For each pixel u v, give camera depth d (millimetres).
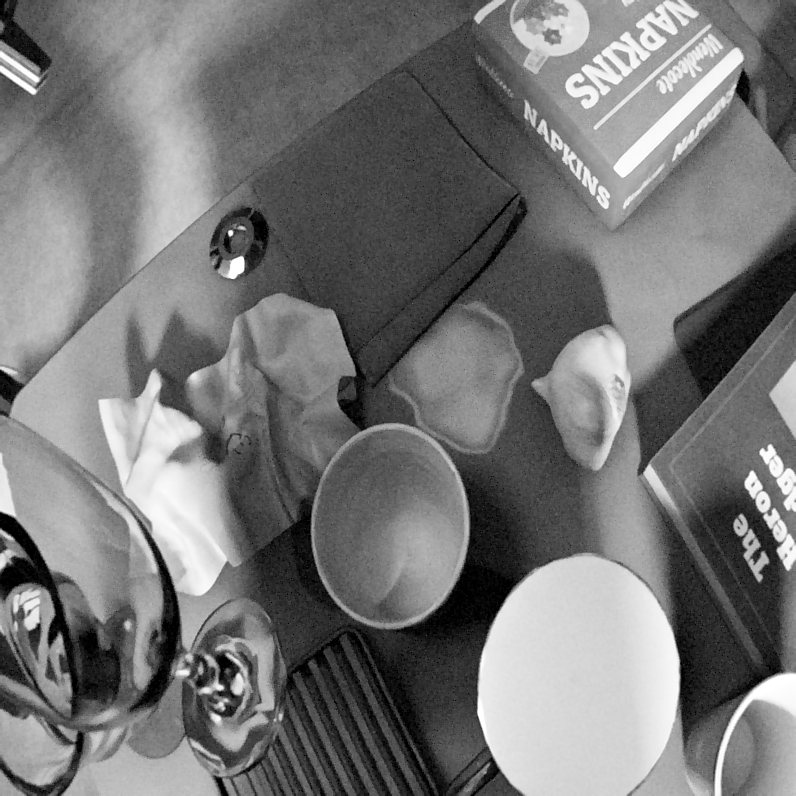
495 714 238
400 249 446
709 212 446
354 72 1441
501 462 403
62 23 1683
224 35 1534
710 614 363
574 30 428
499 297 437
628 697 236
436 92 496
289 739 344
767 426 363
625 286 433
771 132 1317
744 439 362
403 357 429
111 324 458
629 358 417
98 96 1530
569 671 241
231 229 467
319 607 384
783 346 377
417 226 451
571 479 396
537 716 237
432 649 372
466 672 366
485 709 239
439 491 355
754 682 346
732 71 416
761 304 417
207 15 1571
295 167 477
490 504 396
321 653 368
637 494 390
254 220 466
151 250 1341
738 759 328
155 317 456
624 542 382
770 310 415
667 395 407
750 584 336
